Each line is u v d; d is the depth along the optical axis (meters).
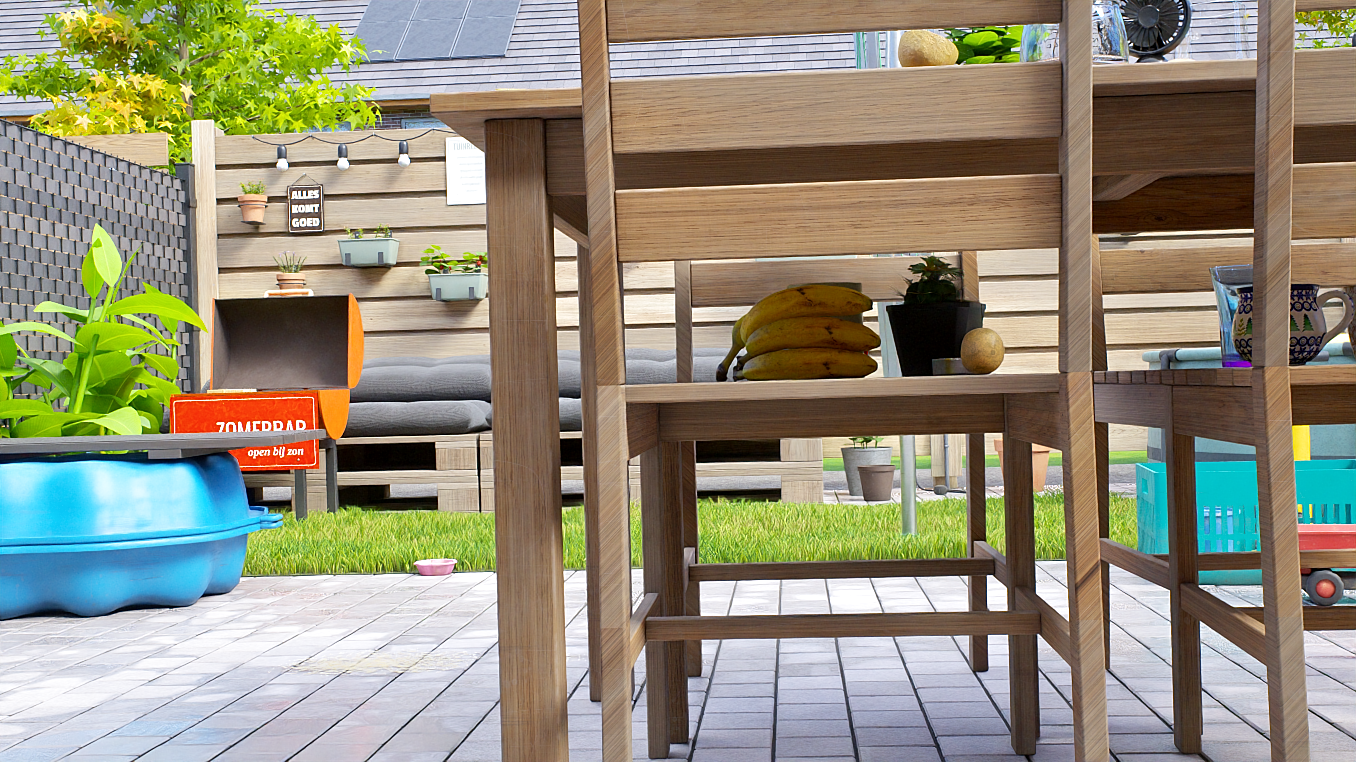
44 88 8.578
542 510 1.524
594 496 2.185
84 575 3.142
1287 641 1.376
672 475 1.917
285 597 3.399
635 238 1.435
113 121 7.567
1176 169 1.495
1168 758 1.780
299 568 3.846
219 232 6.272
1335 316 5.954
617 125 1.419
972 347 1.548
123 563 3.176
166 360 5.150
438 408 5.399
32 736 2.076
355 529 4.694
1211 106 1.492
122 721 2.148
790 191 1.418
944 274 1.949
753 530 4.274
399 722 2.087
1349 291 1.974
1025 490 1.809
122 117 7.946
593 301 1.432
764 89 1.404
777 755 1.847
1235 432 1.511
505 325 1.526
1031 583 1.893
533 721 1.525
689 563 2.159
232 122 8.500
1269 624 1.401
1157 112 1.496
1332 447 4.301
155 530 3.209
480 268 6.056
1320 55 1.364
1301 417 1.793
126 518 3.182
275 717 2.159
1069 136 1.379
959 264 2.331
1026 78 1.388
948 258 2.333
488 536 4.359
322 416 4.903
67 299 5.167
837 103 1.402
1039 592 3.151
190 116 8.740
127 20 8.249
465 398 5.844
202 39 8.829
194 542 3.213
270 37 8.525
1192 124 1.494
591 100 1.402
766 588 3.323
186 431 4.892
